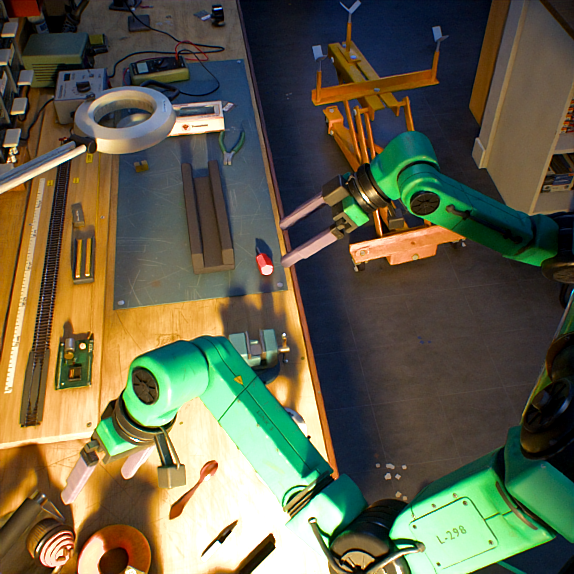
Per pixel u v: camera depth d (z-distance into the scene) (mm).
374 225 2743
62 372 1180
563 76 2257
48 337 1243
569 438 505
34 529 964
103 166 1590
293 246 2661
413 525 617
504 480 559
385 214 2669
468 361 2283
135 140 1098
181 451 1108
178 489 1063
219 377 735
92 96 1158
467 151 3078
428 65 3590
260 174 1593
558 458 509
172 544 1004
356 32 3835
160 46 2008
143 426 739
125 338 1266
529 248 973
